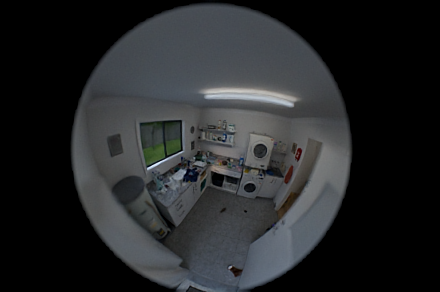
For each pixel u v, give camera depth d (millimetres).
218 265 598
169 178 1598
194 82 673
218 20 80
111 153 622
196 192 1862
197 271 469
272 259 252
